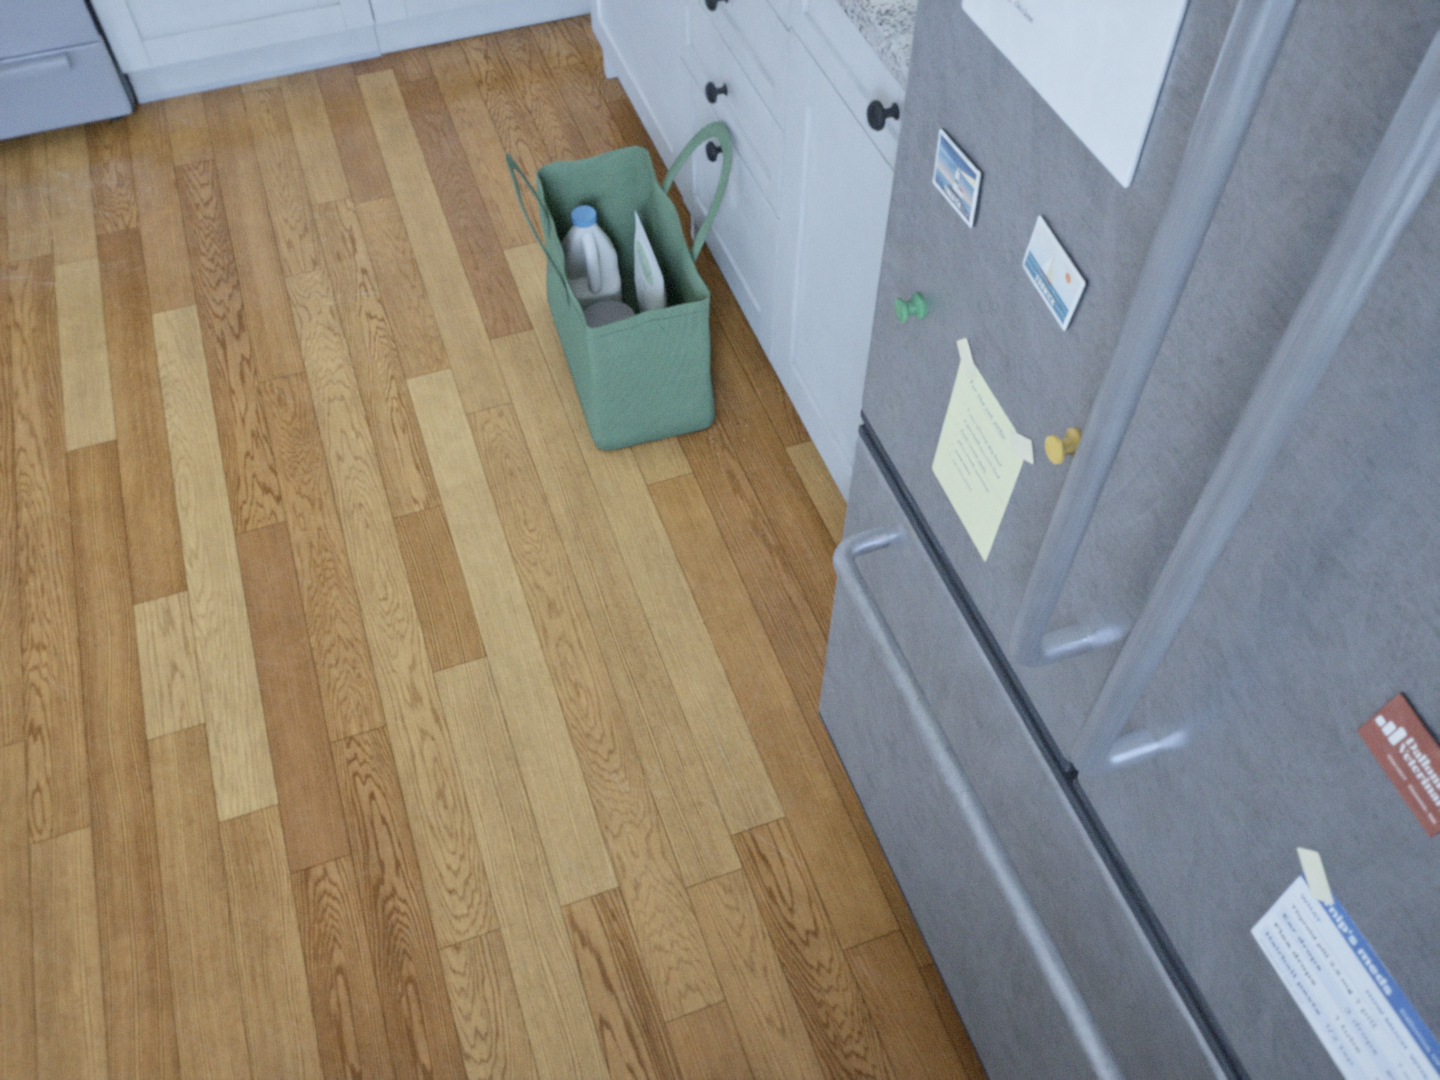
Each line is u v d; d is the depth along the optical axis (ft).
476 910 5.408
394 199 8.269
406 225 8.112
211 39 8.526
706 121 6.758
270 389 7.242
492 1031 5.108
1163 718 2.681
